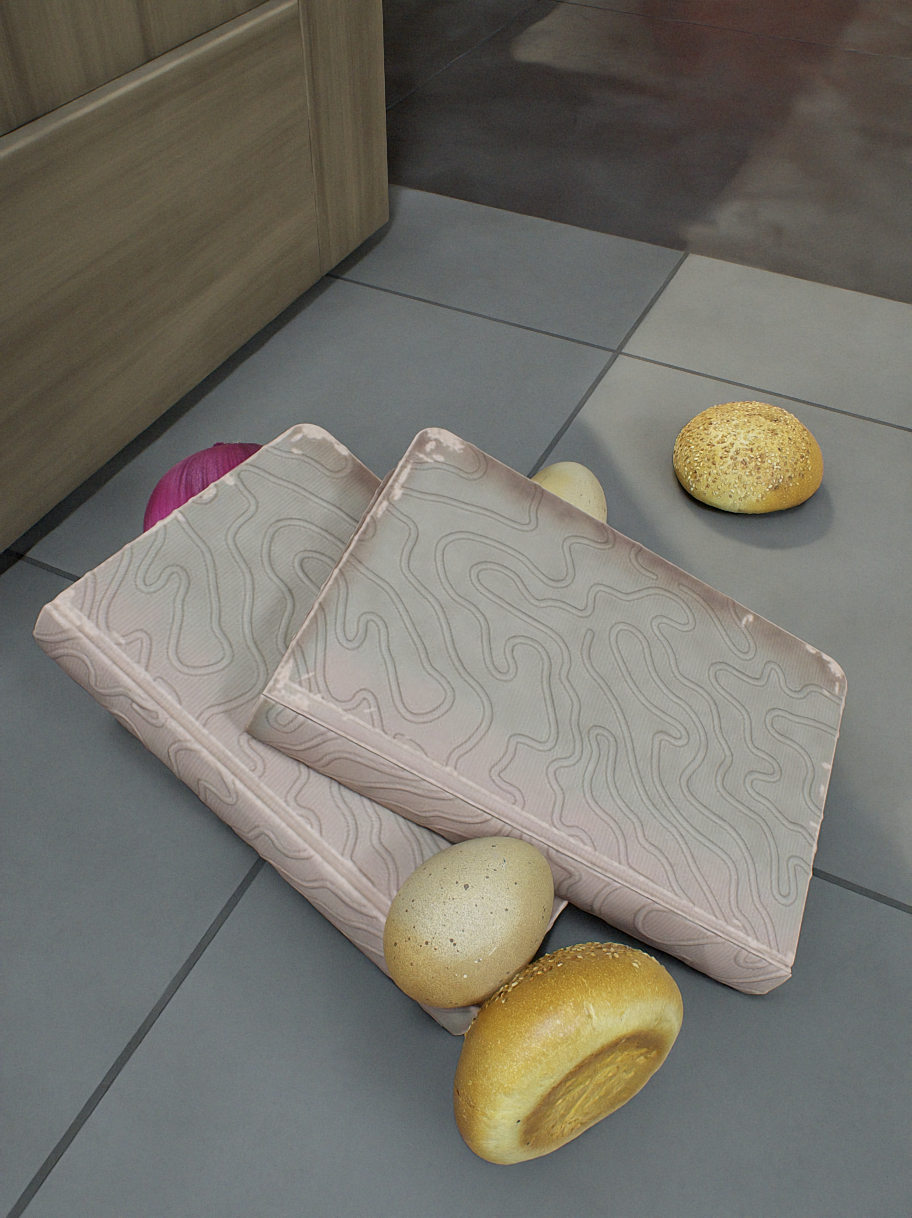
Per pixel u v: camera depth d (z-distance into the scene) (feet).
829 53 3.283
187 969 1.192
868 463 1.853
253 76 1.771
